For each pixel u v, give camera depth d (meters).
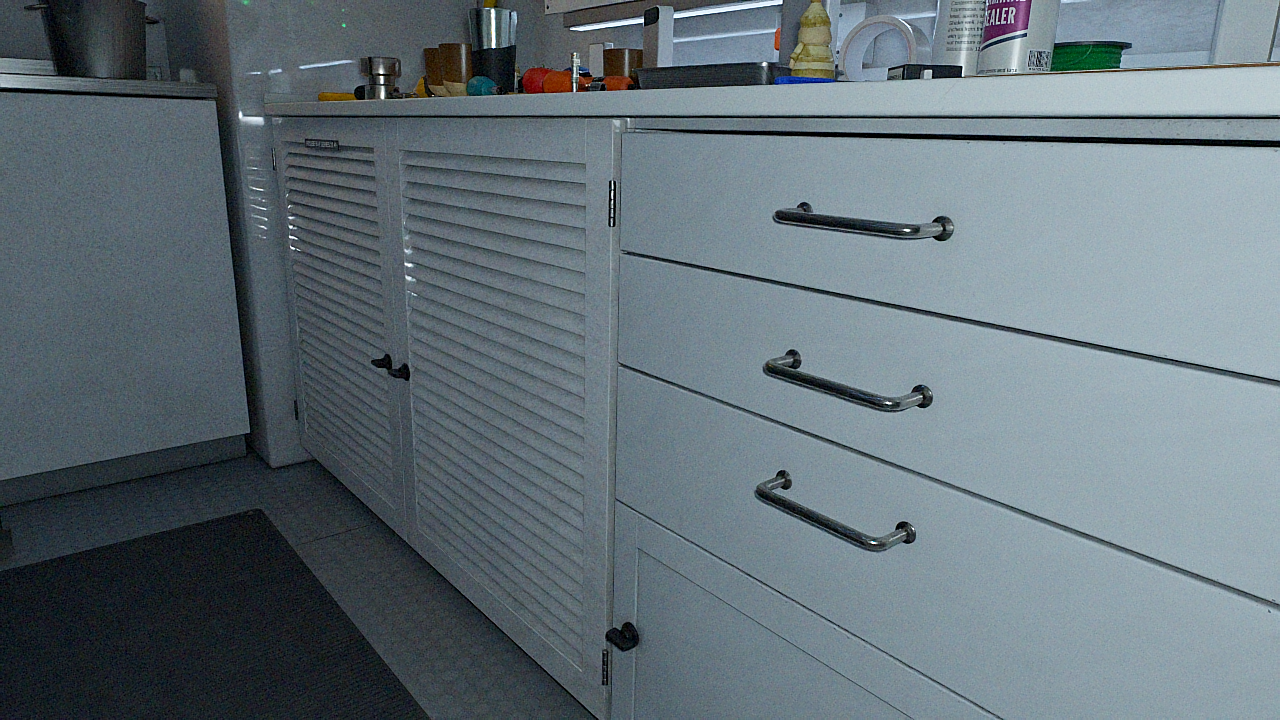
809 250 0.704
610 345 0.951
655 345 0.884
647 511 0.939
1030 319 0.564
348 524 1.742
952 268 0.603
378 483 1.643
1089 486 0.550
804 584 0.765
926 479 0.649
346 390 1.712
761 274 0.750
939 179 0.601
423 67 2.027
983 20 0.849
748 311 0.770
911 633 0.679
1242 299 0.468
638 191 0.869
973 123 0.596
